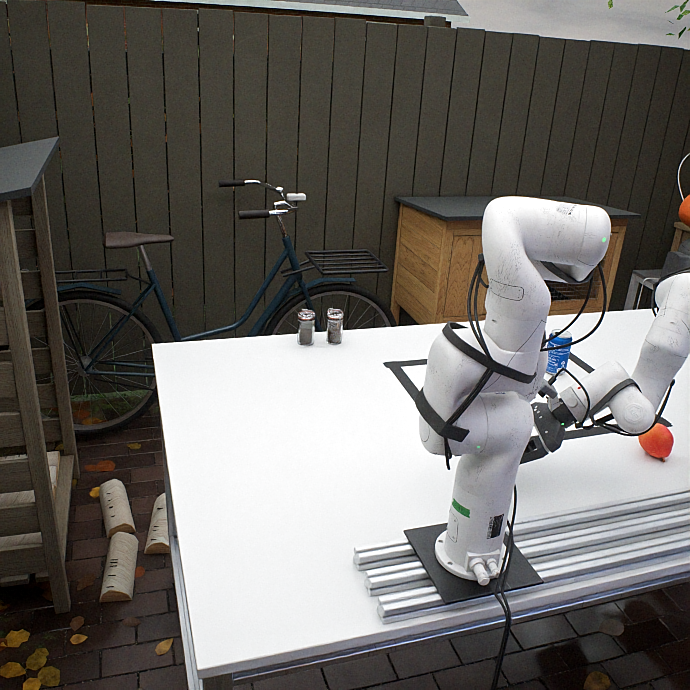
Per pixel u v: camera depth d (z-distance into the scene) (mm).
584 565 1156
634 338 2190
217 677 1002
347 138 3196
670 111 3658
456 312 3115
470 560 1094
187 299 3291
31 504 1942
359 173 3284
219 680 1006
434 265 3072
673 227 3986
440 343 957
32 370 1788
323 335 2063
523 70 3311
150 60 2811
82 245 3040
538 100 3400
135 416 3039
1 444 1837
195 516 1263
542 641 2137
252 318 3433
